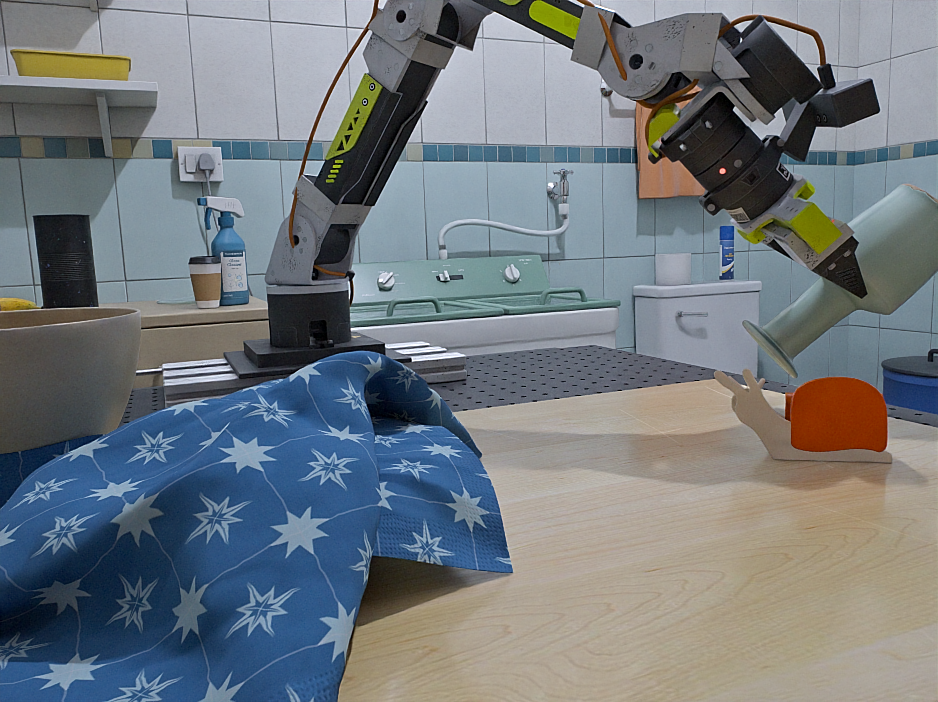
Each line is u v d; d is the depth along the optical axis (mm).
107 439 394
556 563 374
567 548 392
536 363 993
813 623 308
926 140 2565
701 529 411
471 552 360
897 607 319
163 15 1868
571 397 768
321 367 405
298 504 321
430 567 375
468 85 2200
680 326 2381
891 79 2663
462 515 371
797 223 543
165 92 1890
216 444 341
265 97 1984
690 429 624
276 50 1981
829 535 396
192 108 1918
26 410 450
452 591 348
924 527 402
